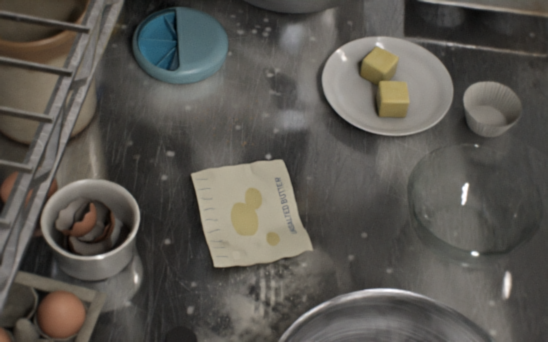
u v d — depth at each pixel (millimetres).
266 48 1213
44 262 1013
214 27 1189
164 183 1082
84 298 954
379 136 1142
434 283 1030
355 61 1197
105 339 967
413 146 1137
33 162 384
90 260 966
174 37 1197
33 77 1013
